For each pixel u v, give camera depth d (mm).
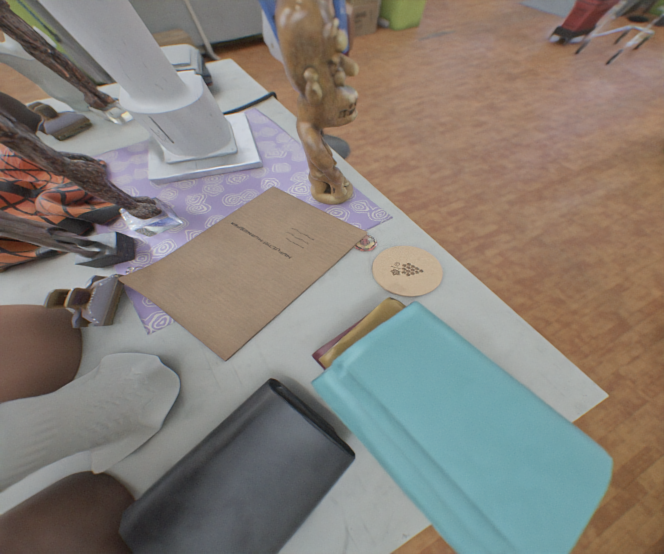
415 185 1334
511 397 115
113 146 346
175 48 379
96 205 287
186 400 192
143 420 167
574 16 1966
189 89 252
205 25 1859
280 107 388
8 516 135
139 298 233
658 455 761
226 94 408
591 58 2001
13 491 167
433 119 1624
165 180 301
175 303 227
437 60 2018
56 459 131
